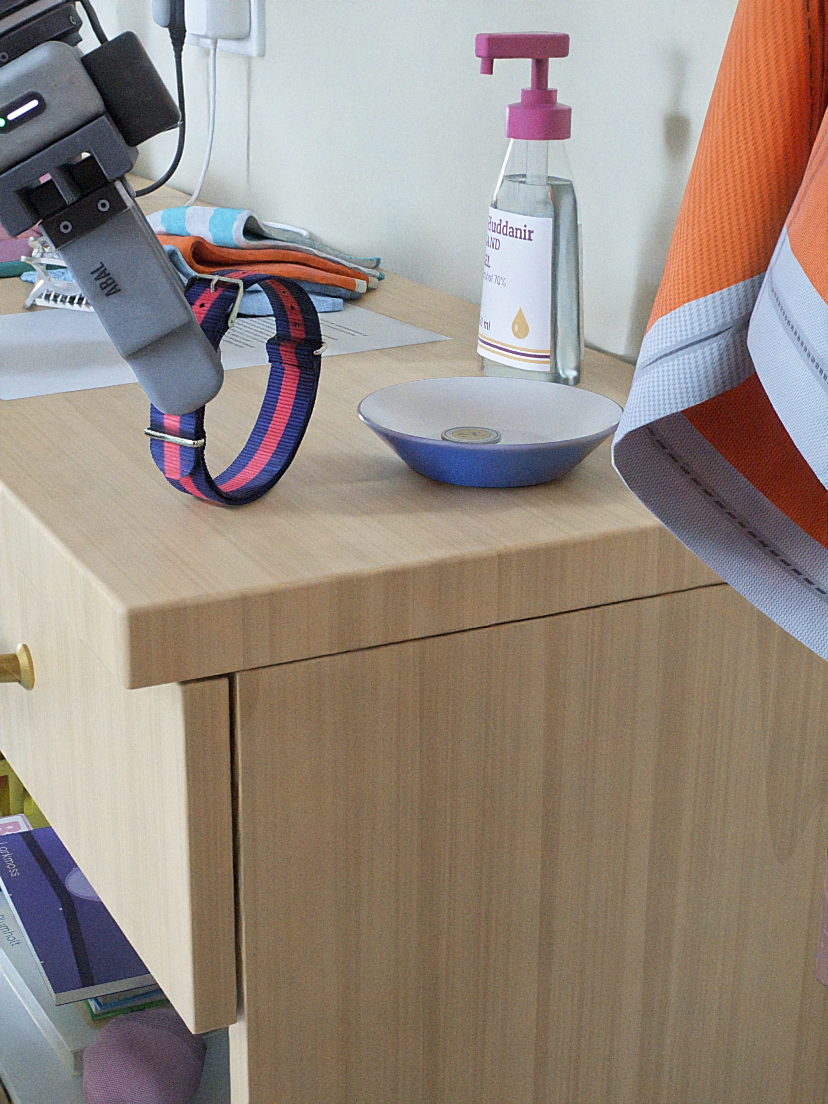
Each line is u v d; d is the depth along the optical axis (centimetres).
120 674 60.0
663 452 48.6
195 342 64.3
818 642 51.7
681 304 43.7
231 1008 65.9
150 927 68.4
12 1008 115.1
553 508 69.6
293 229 129.1
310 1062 68.2
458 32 105.1
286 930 65.8
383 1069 70.0
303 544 65.2
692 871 74.4
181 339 64.2
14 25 60.6
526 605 66.4
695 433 49.1
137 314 63.4
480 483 71.2
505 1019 72.1
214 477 72.8
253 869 64.4
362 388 86.7
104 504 69.3
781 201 42.9
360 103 117.8
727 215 42.9
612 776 70.8
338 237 123.7
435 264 111.7
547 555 66.1
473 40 103.7
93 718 71.4
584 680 68.7
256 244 104.8
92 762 72.5
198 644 60.6
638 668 69.8
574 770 69.8
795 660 73.5
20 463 74.3
